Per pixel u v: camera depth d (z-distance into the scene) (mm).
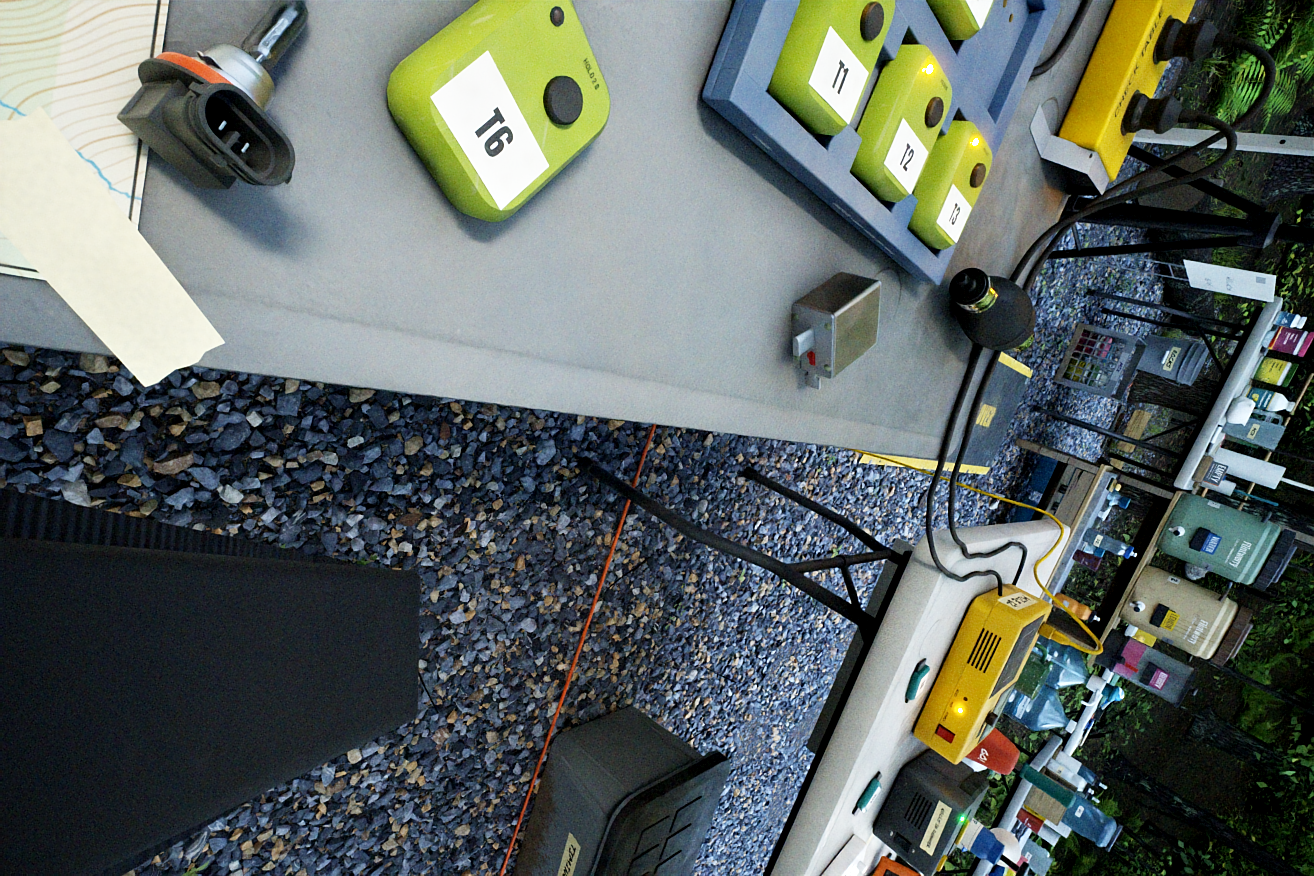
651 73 277
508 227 258
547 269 278
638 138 285
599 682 1775
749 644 2307
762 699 2558
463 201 227
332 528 1087
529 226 264
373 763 1324
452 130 209
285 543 1021
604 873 1491
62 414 791
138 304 187
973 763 5192
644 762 1672
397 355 247
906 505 2850
